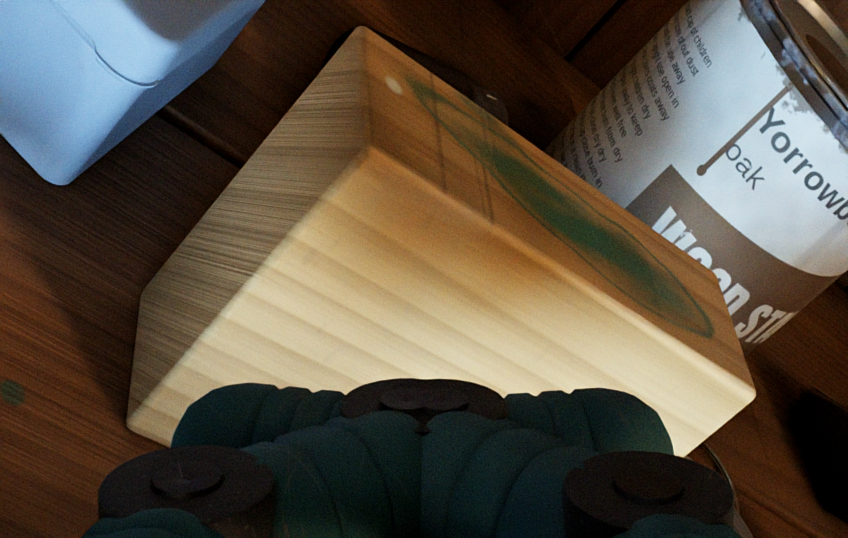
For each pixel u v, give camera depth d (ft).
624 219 0.920
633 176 1.362
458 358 0.828
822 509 1.600
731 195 1.304
